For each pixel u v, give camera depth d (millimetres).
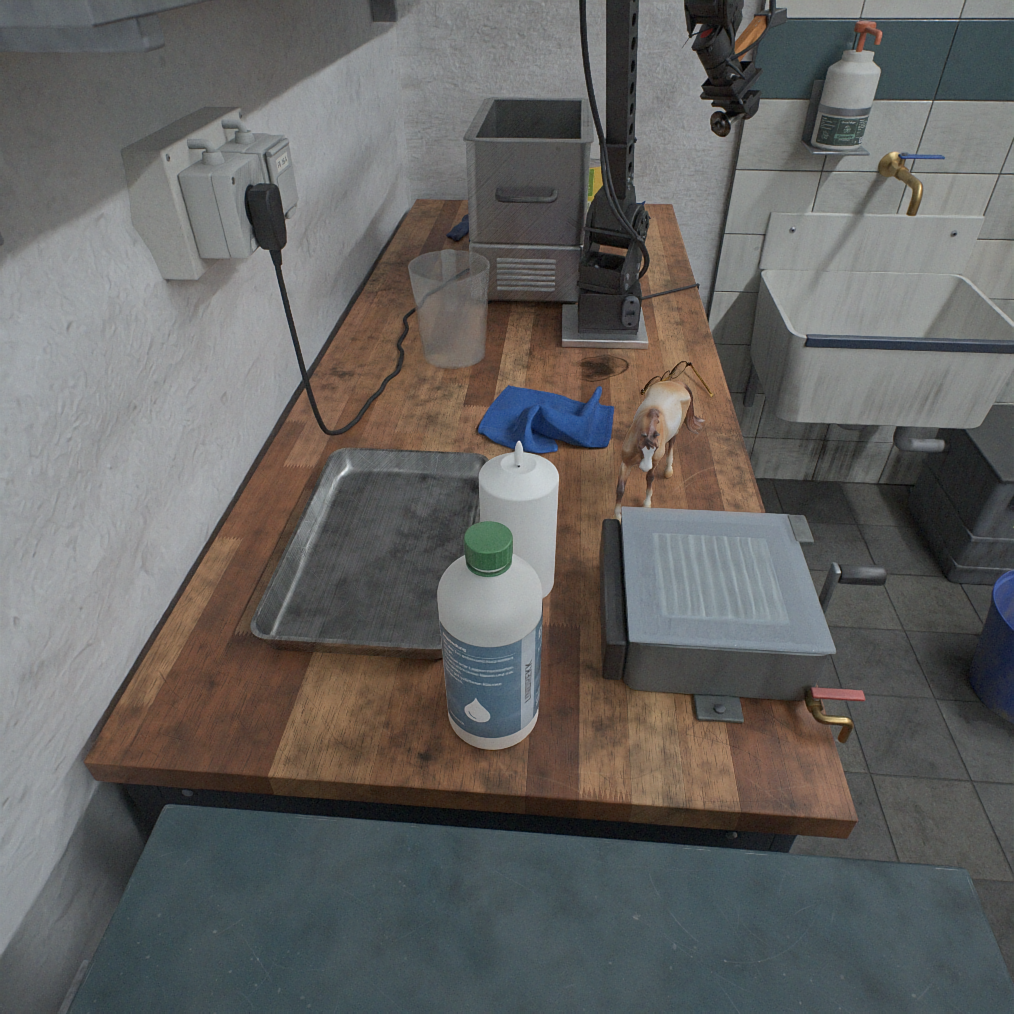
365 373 1113
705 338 1198
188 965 418
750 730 622
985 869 1340
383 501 868
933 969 414
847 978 410
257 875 457
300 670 675
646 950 422
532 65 1653
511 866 460
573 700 647
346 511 853
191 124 764
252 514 852
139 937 429
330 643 662
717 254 1881
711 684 631
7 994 574
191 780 607
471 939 427
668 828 631
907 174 1589
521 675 555
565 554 795
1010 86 1573
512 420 1004
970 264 1813
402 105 1717
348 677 668
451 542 810
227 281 910
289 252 1113
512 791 580
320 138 1178
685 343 1184
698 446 955
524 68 1658
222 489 901
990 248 1785
